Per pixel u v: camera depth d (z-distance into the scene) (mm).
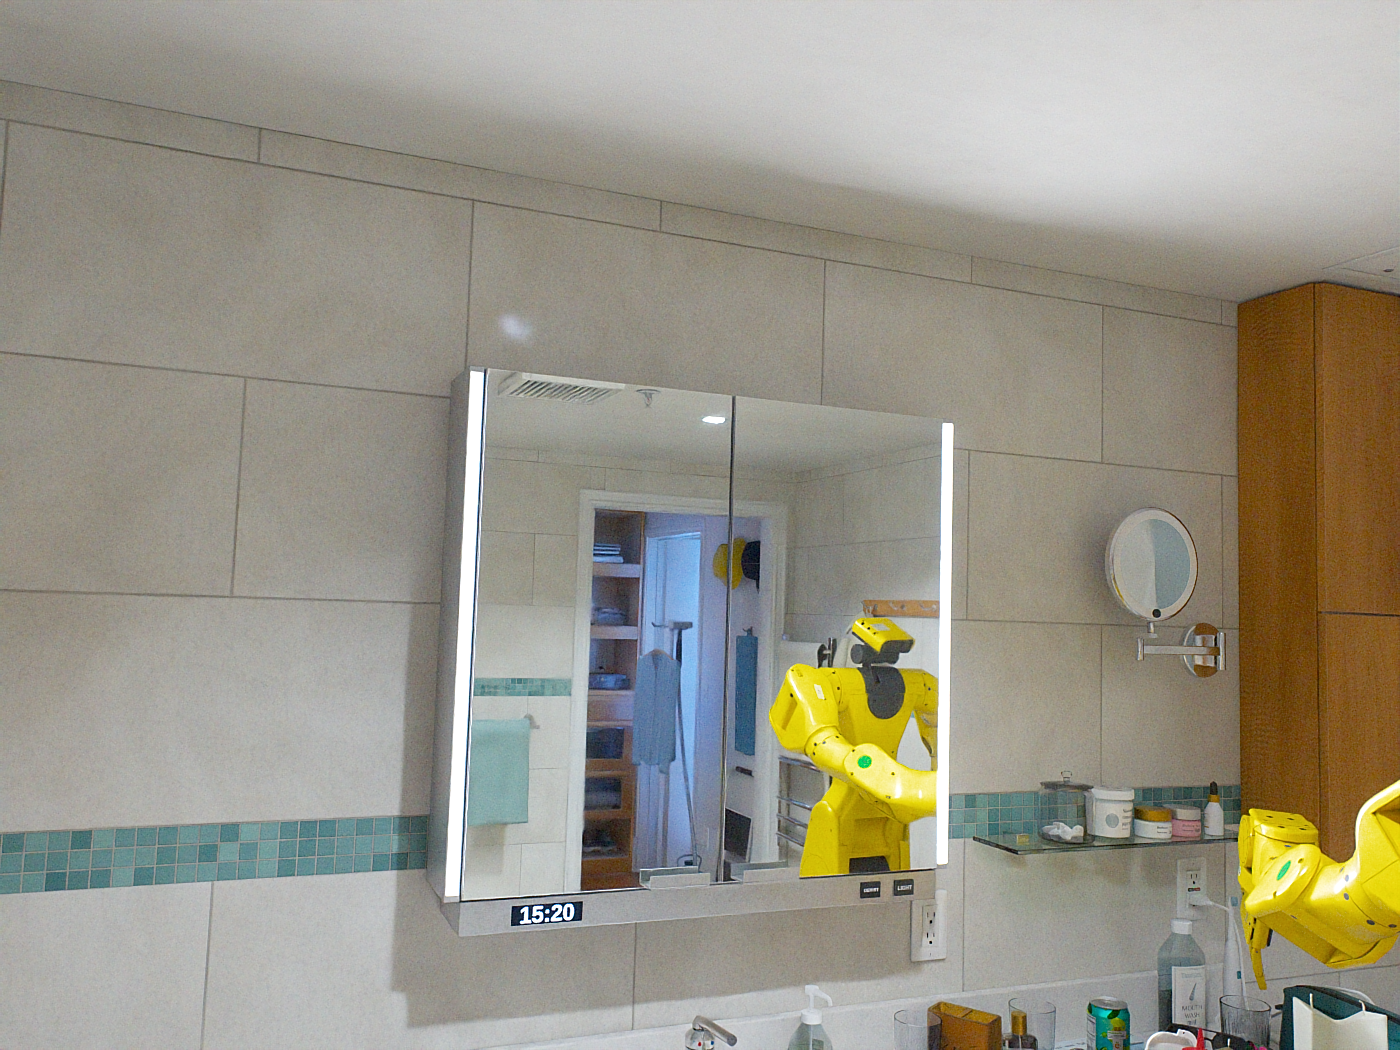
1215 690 2221
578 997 1700
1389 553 2152
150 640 1508
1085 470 2131
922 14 1244
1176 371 2232
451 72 1414
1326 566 2086
